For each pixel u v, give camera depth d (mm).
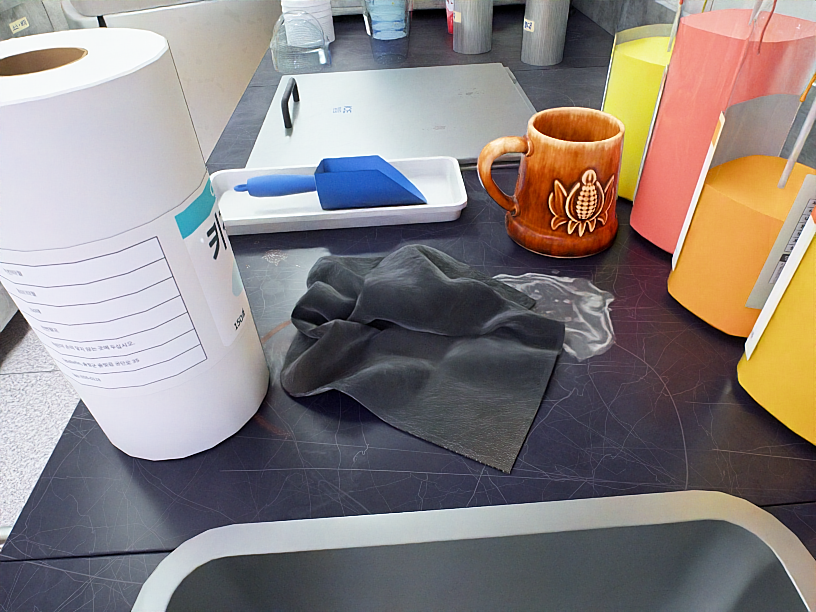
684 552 315
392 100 771
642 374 376
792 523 289
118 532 301
